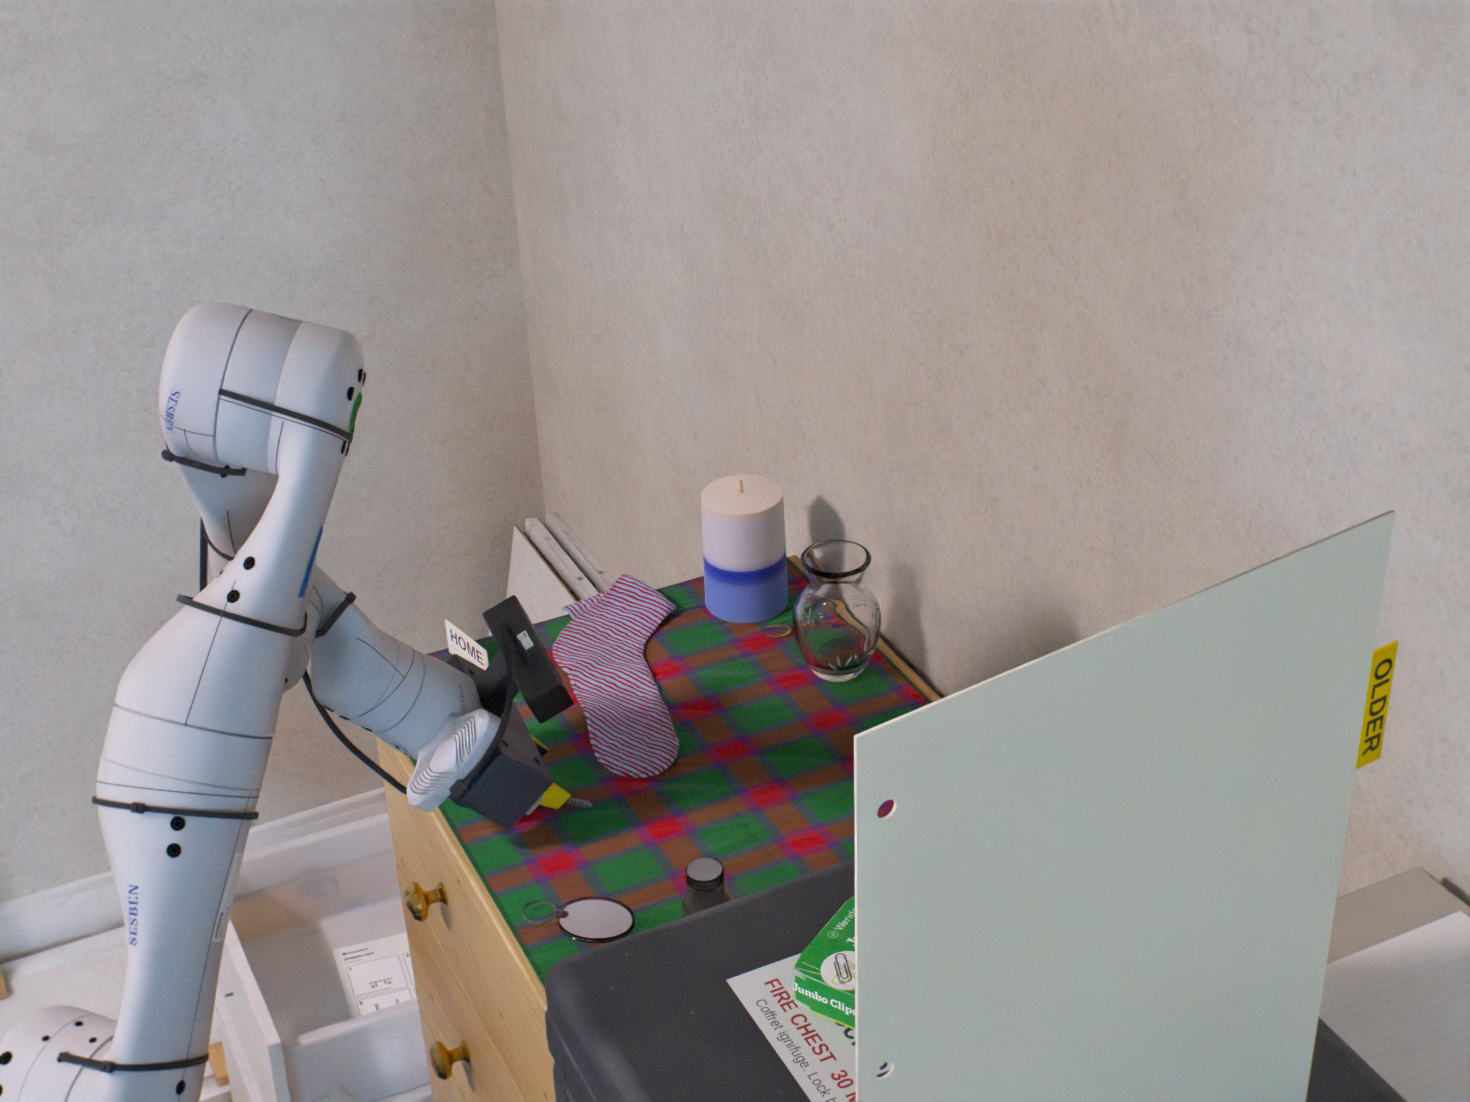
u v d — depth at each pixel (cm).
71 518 249.4
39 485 245.8
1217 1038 79.3
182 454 123.2
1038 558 158.9
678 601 192.2
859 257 173.7
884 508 181.7
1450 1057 108.6
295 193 243.4
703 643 186.1
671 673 182.2
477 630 282.1
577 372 250.5
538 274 254.7
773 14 176.8
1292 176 120.2
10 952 271.5
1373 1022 111.0
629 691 179.4
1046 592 159.1
